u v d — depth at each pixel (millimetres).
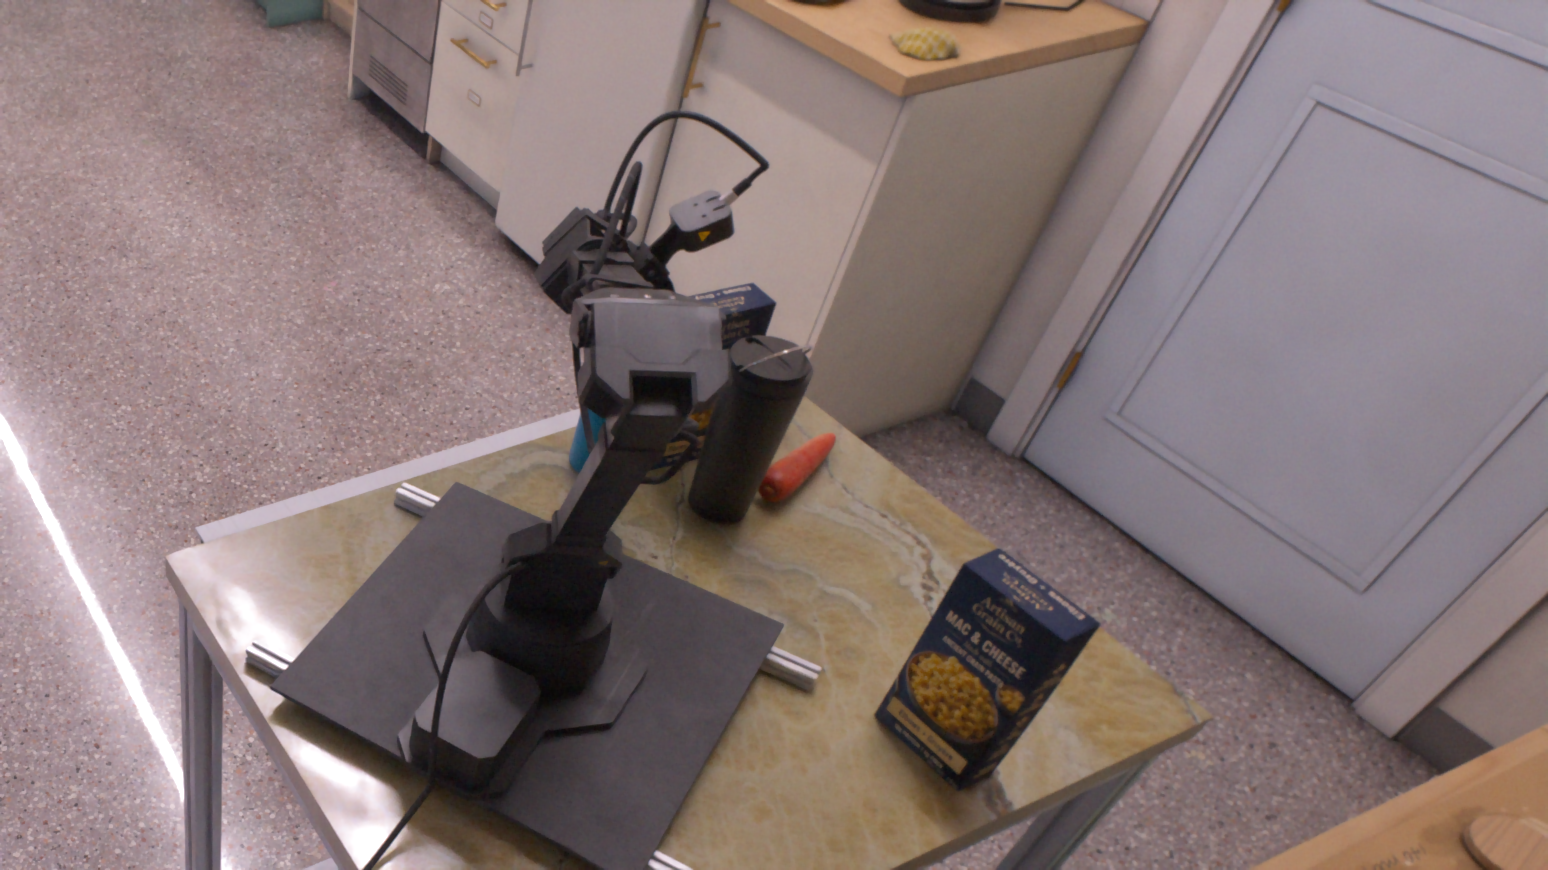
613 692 1231
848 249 2540
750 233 2768
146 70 4404
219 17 4714
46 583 2684
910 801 1185
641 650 1280
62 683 2493
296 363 3220
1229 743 2381
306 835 2249
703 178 2851
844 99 2448
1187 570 2665
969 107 2382
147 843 2239
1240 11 2272
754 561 1406
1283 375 2392
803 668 1276
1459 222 2086
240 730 2411
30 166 3935
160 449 2987
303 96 4260
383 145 4020
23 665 2526
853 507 1466
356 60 4121
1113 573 2691
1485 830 1210
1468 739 2276
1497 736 2238
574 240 1117
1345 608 2408
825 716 1255
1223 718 2422
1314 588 2448
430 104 3796
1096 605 2627
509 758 1177
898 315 2738
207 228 3676
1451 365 2150
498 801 1155
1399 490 2272
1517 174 1999
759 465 1377
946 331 2852
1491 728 2243
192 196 3803
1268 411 2433
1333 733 2396
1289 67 2243
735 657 1273
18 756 2371
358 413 3078
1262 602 2544
